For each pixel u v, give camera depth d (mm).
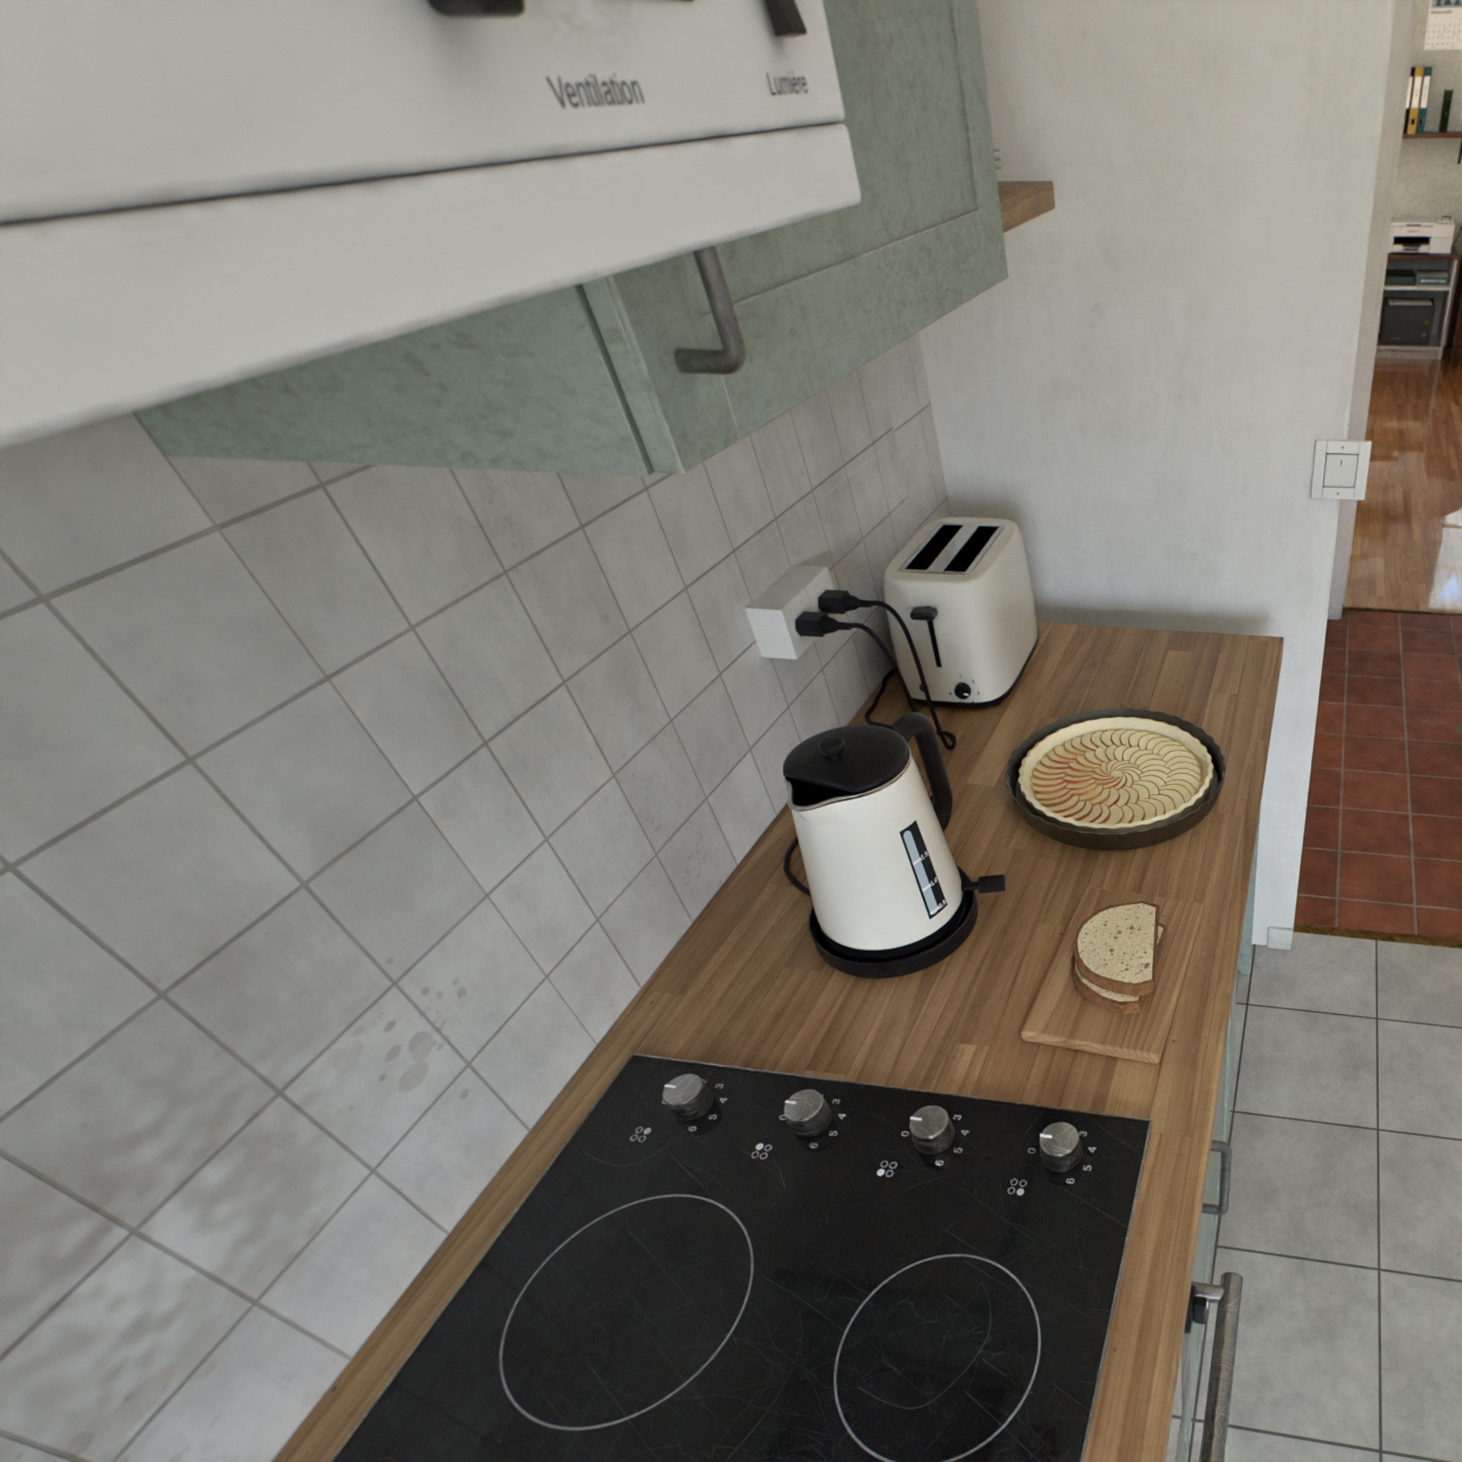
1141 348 1390
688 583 947
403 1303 700
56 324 144
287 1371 624
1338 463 1448
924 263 717
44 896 478
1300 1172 1785
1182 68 1165
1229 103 1182
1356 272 1284
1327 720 3003
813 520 1168
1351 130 1181
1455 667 3253
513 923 773
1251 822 1129
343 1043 641
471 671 711
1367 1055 1992
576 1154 788
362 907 645
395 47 190
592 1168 777
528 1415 634
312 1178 629
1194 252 1297
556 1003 828
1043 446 1512
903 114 669
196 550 529
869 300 640
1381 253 2730
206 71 159
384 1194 682
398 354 451
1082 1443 618
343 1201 651
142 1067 527
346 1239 656
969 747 1262
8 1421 484
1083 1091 837
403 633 655
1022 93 1206
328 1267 645
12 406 140
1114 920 941
